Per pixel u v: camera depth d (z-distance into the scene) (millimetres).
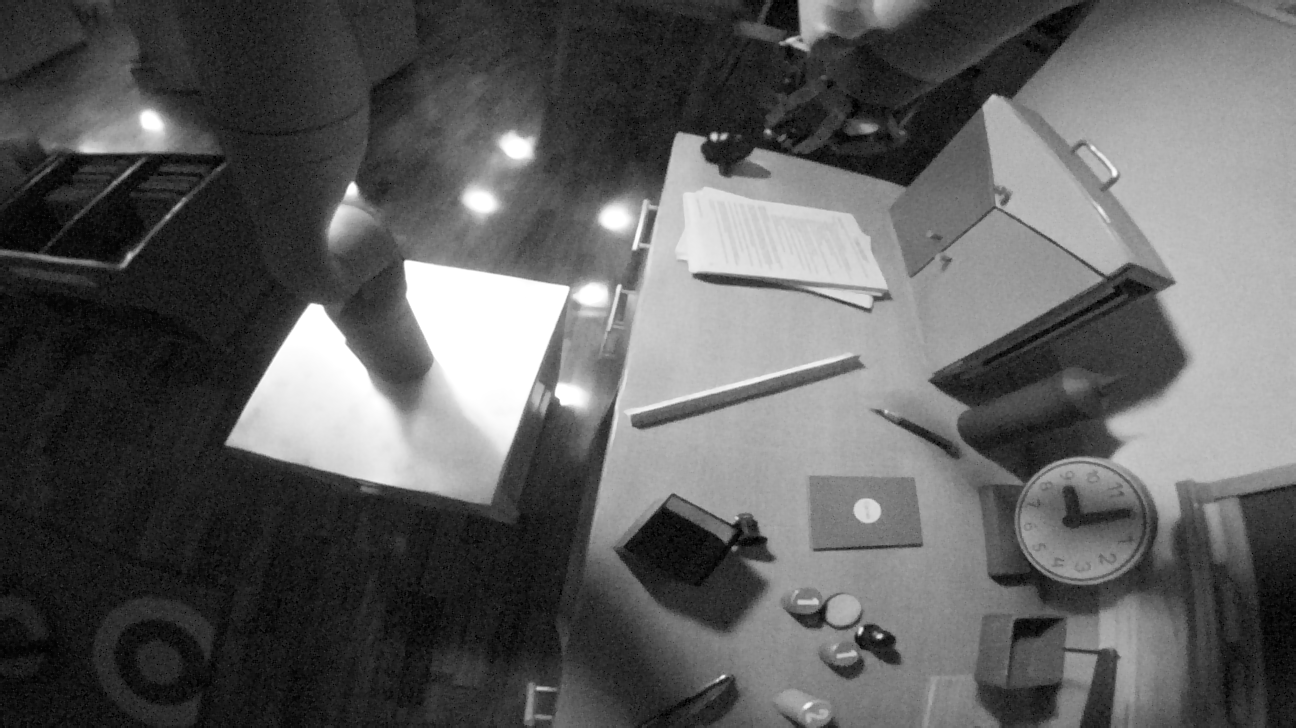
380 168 1735
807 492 531
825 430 579
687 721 381
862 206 850
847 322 679
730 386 583
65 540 847
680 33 3100
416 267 753
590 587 443
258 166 222
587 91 2295
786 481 536
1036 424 497
